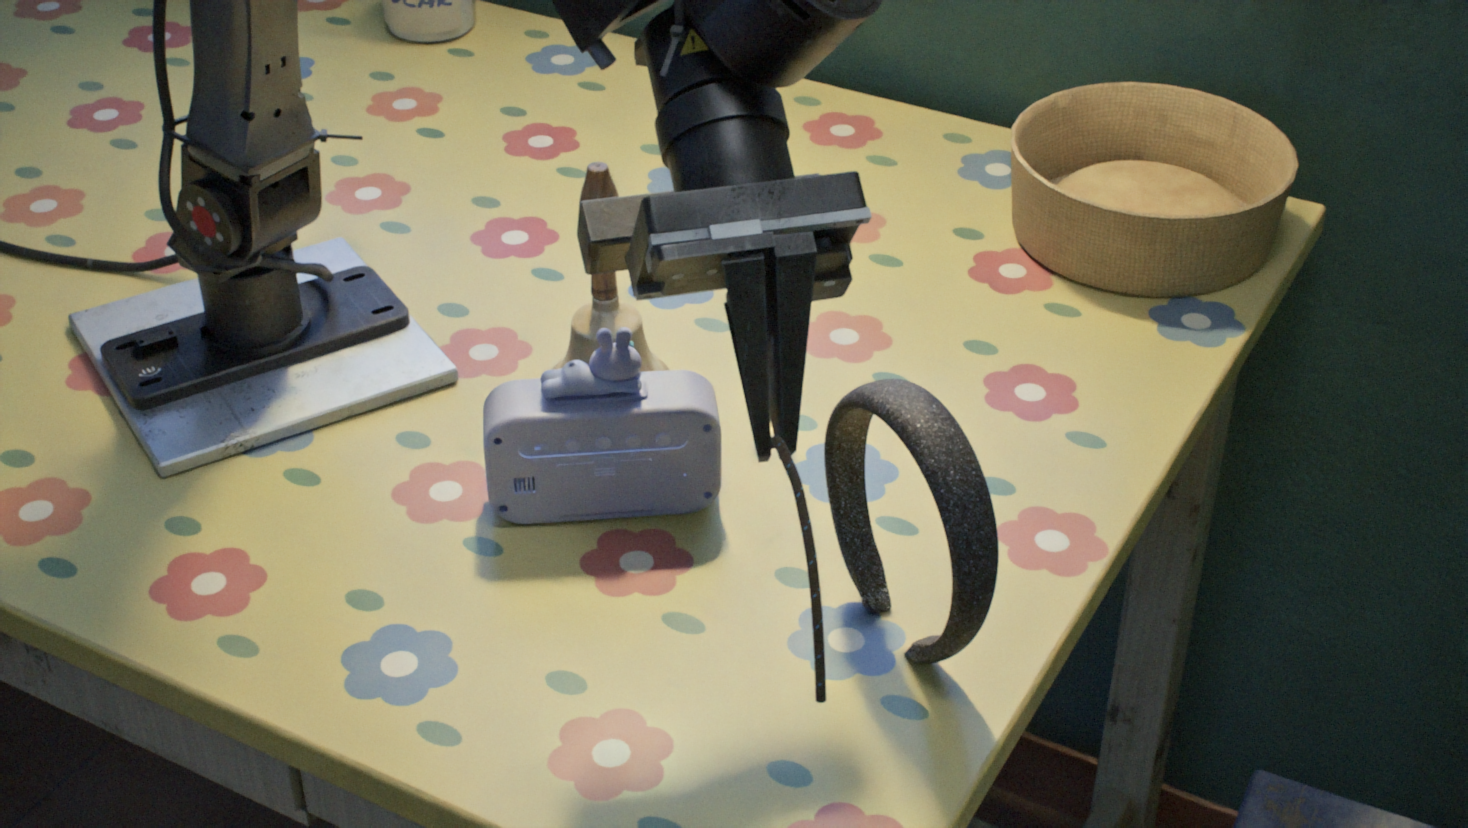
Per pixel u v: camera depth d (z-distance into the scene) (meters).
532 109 1.537
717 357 1.244
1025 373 1.229
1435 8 1.328
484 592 1.054
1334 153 1.419
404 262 1.342
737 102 0.853
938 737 0.963
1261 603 1.664
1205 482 1.489
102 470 1.145
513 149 1.481
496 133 1.503
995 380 1.223
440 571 1.069
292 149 1.127
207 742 1.092
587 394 1.064
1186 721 1.777
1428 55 1.347
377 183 1.436
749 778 0.940
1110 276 1.297
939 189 1.428
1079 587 1.058
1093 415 1.191
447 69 1.597
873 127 1.511
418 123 1.517
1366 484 1.550
